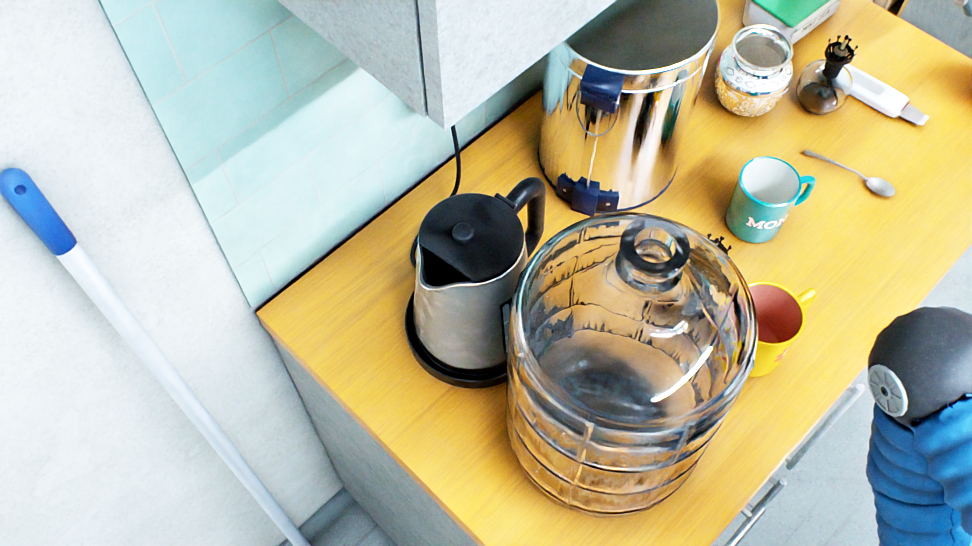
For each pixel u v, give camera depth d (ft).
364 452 4.293
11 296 2.848
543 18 2.053
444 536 4.124
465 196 3.299
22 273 2.821
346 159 3.690
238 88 2.969
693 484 3.486
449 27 1.804
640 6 3.478
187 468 4.420
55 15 2.338
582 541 3.379
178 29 2.631
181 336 3.670
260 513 5.459
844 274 3.958
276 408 4.717
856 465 6.602
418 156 4.098
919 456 2.536
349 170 3.758
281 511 4.532
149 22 2.540
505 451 3.558
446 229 3.212
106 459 3.841
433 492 3.481
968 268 7.443
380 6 1.885
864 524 6.384
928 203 4.146
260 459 4.971
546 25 2.084
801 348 3.777
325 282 3.953
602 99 3.407
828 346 3.781
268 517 5.593
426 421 3.624
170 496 4.475
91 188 2.806
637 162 3.823
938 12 8.435
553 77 3.645
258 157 3.270
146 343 3.198
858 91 4.421
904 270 3.966
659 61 3.349
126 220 3.010
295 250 3.844
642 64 3.343
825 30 4.703
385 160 3.914
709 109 4.438
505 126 4.391
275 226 3.623
